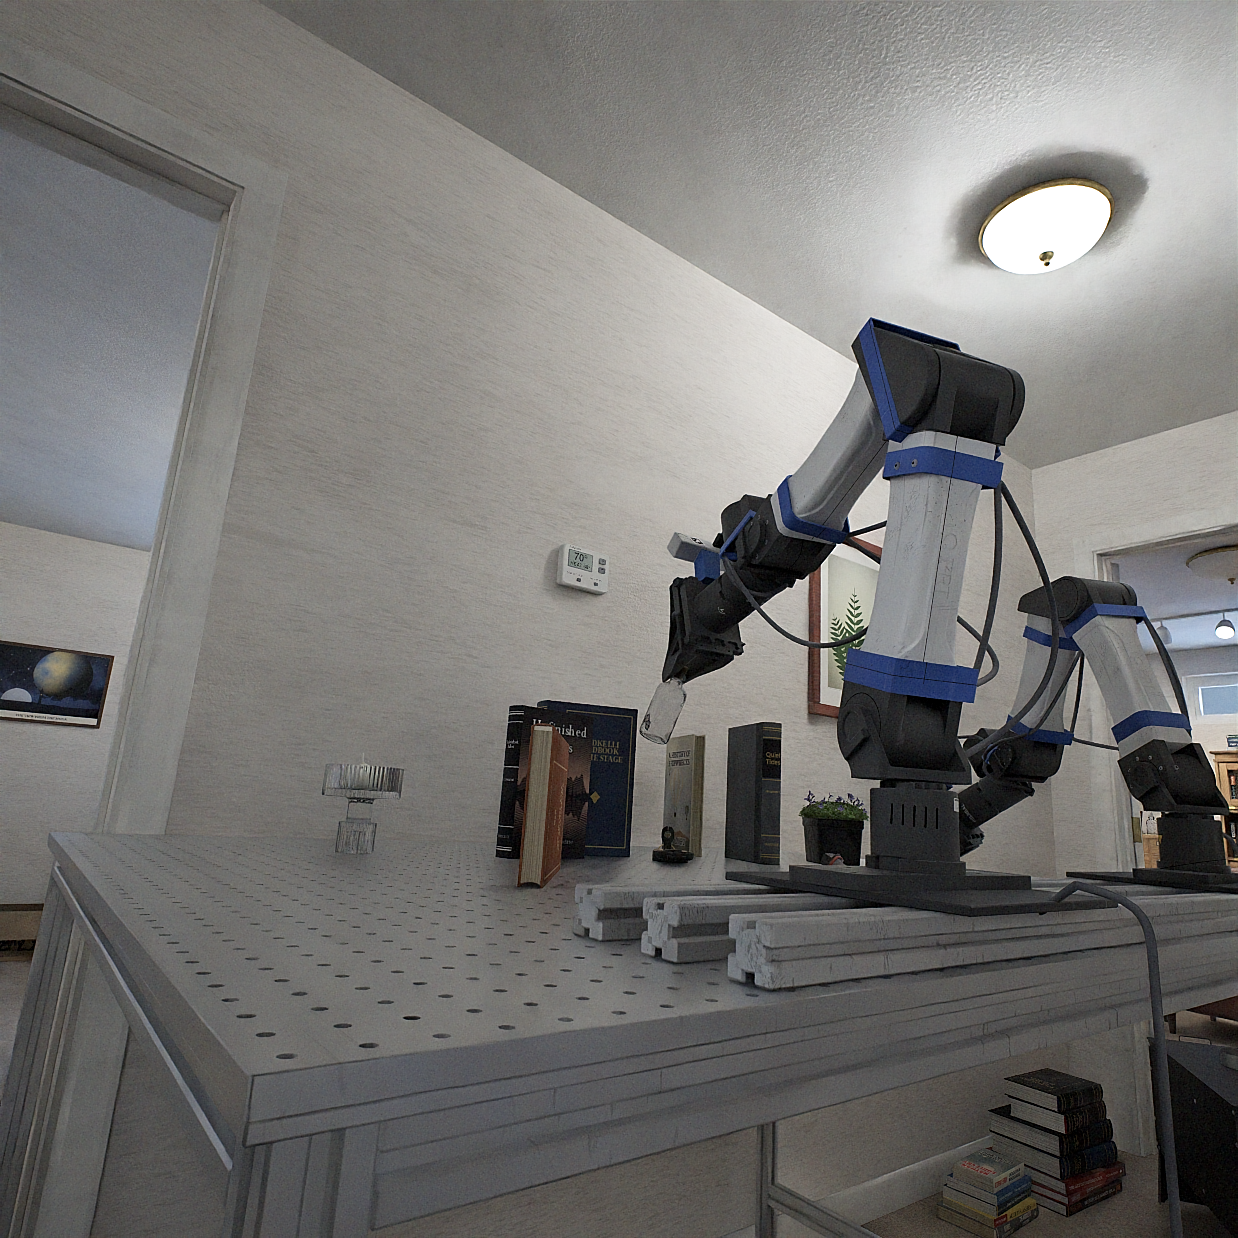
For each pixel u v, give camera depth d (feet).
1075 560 10.034
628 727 4.366
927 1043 1.449
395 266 5.287
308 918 1.630
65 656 16.026
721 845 6.311
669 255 6.953
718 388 7.092
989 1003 1.488
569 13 4.926
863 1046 1.304
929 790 1.868
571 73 5.330
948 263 6.912
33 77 4.119
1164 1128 1.461
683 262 7.052
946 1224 6.689
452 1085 0.843
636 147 5.896
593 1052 0.953
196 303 8.152
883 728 1.937
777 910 1.549
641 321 6.623
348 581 4.780
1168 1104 1.465
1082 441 9.898
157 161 4.522
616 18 4.939
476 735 5.147
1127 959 1.858
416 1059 0.824
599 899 1.573
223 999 0.985
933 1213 6.865
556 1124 0.976
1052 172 5.893
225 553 4.381
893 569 2.031
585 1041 0.948
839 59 5.118
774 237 6.727
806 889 1.773
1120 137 5.563
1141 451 9.700
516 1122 0.919
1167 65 5.026
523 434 5.722
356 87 5.304
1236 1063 6.683
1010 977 1.539
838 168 5.975
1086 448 10.071
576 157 6.020
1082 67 5.073
